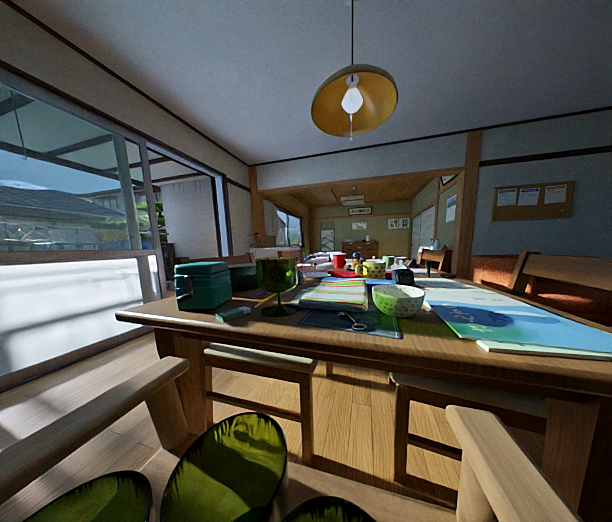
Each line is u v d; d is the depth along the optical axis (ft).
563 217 5.522
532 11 2.900
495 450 0.410
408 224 14.961
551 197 5.544
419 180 10.511
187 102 4.605
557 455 0.819
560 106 4.930
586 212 5.409
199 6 2.780
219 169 6.614
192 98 4.485
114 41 3.230
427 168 6.360
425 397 1.430
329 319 1.002
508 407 1.215
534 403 1.195
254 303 1.316
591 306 3.398
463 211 6.217
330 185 7.426
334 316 1.044
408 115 5.185
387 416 2.227
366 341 0.771
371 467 1.717
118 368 3.200
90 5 2.750
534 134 5.487
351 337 0.807
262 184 8.174
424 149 6.307
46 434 0.461
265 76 3.936
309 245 17.232
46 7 2.765
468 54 3.542
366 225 15.885
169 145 4.927
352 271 2.852
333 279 1.850
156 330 1.295
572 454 0.759
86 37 3.163
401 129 5.808
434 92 4.415
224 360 1.869
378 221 15.572
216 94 4.378
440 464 1.732
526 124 5.505
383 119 3.049
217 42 3.271
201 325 0.984
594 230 5.415
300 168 7.598
